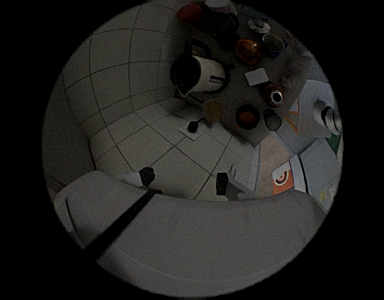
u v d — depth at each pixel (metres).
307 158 0.499
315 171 0.289
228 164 0.298
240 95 0.318
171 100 0.491
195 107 0.501
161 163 0.243
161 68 0.304
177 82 0.230
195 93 0.443
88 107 0.145
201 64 0.173
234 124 0.421
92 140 0.203
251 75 0.180
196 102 0.476
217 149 0.330
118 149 0.228
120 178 0.065
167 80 0.390
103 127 0.249
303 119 0.230
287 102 0.193
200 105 0.473
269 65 0.156
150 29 0.099
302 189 0.381
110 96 0.207
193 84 0.211
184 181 0.228
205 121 0.432
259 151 0.415
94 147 0.194
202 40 0.217
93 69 0.079
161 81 0.366
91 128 0.195
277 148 0.975
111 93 0.203
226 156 0.319
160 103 0.443
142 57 0.194
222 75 0.259
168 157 0.260
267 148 1.098
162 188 0.201
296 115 0.559
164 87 0.414
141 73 0.251
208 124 0.417
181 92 0.260
